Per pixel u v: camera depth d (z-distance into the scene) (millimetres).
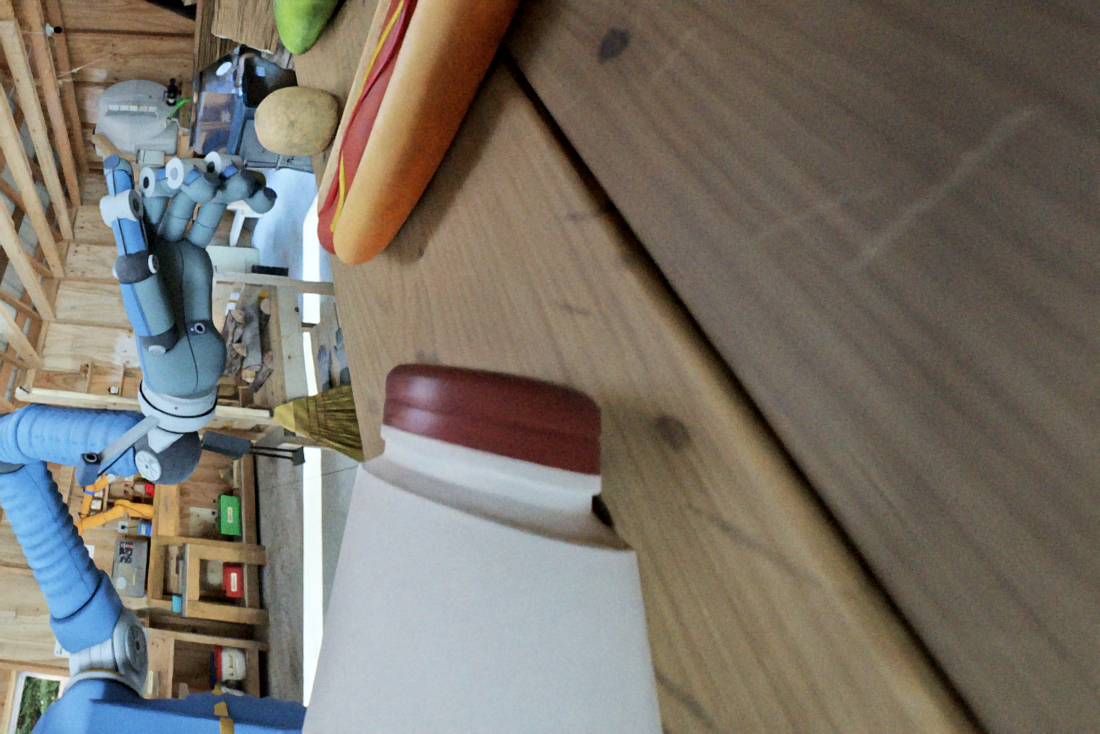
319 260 2385
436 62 114
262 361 1667
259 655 2971
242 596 3008
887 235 52
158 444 422
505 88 117
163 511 3146
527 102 110
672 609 71
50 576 688
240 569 3090
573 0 98
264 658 2846
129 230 345
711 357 71
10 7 2969
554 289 97
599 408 77
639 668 63
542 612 65
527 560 67
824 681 55
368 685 76
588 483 73
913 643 51
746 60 67
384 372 169
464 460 78
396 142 129
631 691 62
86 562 724
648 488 76
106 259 5320
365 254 159
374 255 161
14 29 3069
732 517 64
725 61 70
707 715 66
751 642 61
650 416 76
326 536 2002
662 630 72
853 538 53
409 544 77
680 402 72
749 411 66
